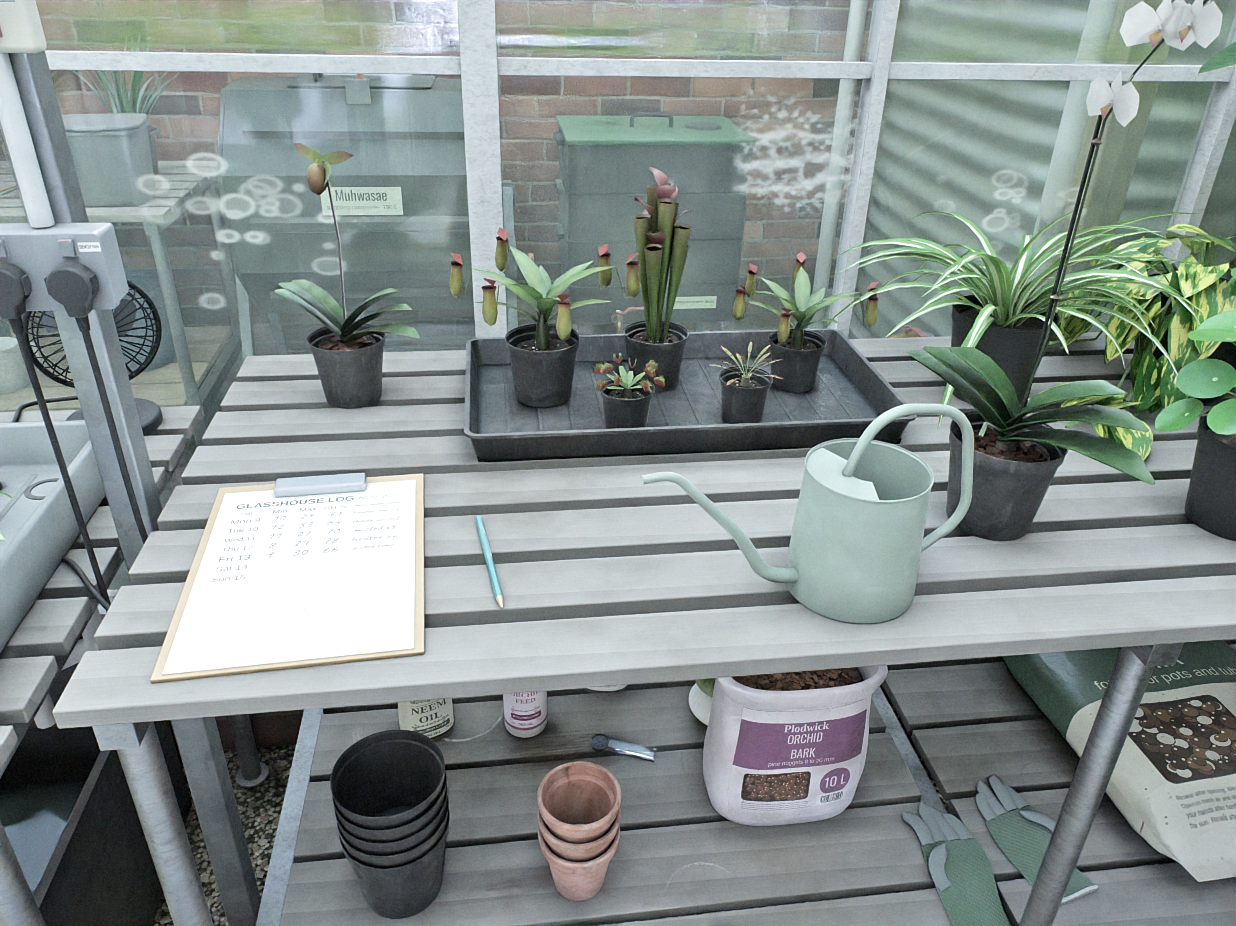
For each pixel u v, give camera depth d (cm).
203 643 82.8
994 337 124.3
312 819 136.5
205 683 79.2
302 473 110.7
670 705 158.6
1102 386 93.6
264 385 130.9
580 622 87.5
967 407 130.7
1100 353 151.5
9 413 138.6
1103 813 141.3
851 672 133.9
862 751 134.4
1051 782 146.3
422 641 84.0
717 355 141.9
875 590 86.6
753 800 133.7
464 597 90.3
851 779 135.4
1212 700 145.1
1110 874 132.0
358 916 123.3
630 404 115.2
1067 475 114.6
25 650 95.1
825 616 89.1
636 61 132.2
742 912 125.3
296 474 110.7
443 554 96.5
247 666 80.5
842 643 85.9
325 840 133.4
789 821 137.1
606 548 98.8
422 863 117.6
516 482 109.5
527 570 94.4
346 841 120.2
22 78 81.7
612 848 121.7
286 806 140.8
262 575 91.7
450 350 143.7
